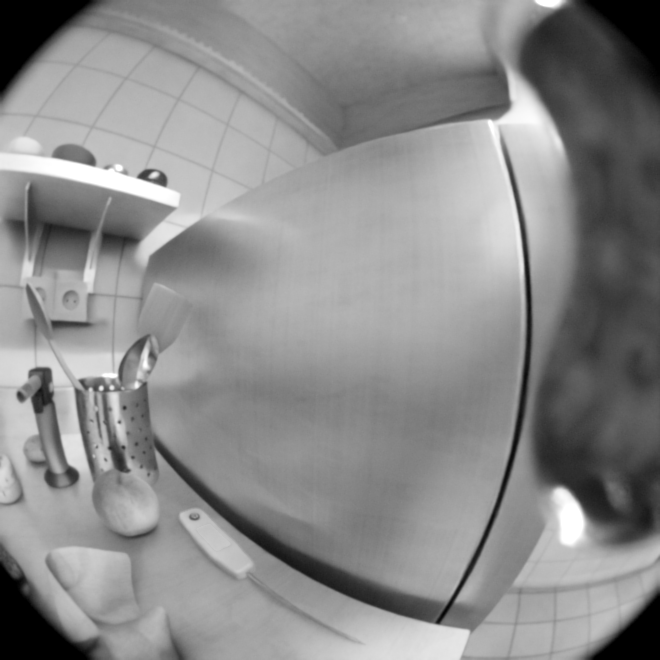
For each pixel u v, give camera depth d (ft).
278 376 0.688
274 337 0.700
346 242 0.585
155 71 1.036
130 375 0.834
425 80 2.647
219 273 0.878
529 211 0.372
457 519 0.411
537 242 0.368
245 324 0.774
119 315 1.405
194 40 1.077
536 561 1.739
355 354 0.563
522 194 0.376
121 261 1.380
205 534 0.621
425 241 0.484
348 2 1.241
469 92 2.361
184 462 1.079
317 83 2.880
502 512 0.367
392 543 0.483
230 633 0.269
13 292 0.623
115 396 0.746
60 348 0.991
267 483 0.714
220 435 0.856
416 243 0.495
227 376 0.824
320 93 2.977
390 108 3.081
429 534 0.439
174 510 0.750
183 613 0.282
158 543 0.531
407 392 0.496
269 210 0.743
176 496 0.850
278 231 0.713
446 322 0.460
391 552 0.481
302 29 1.747
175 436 1.124
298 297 0.657
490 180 0.405
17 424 0.573
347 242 0.584
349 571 0.539
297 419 0.648
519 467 0.366
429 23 1.441
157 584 0.348
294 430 0.653
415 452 0.478
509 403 0.387
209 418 0.899
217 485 0.893
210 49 1.280
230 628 0.287
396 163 0.518
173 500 0.814
